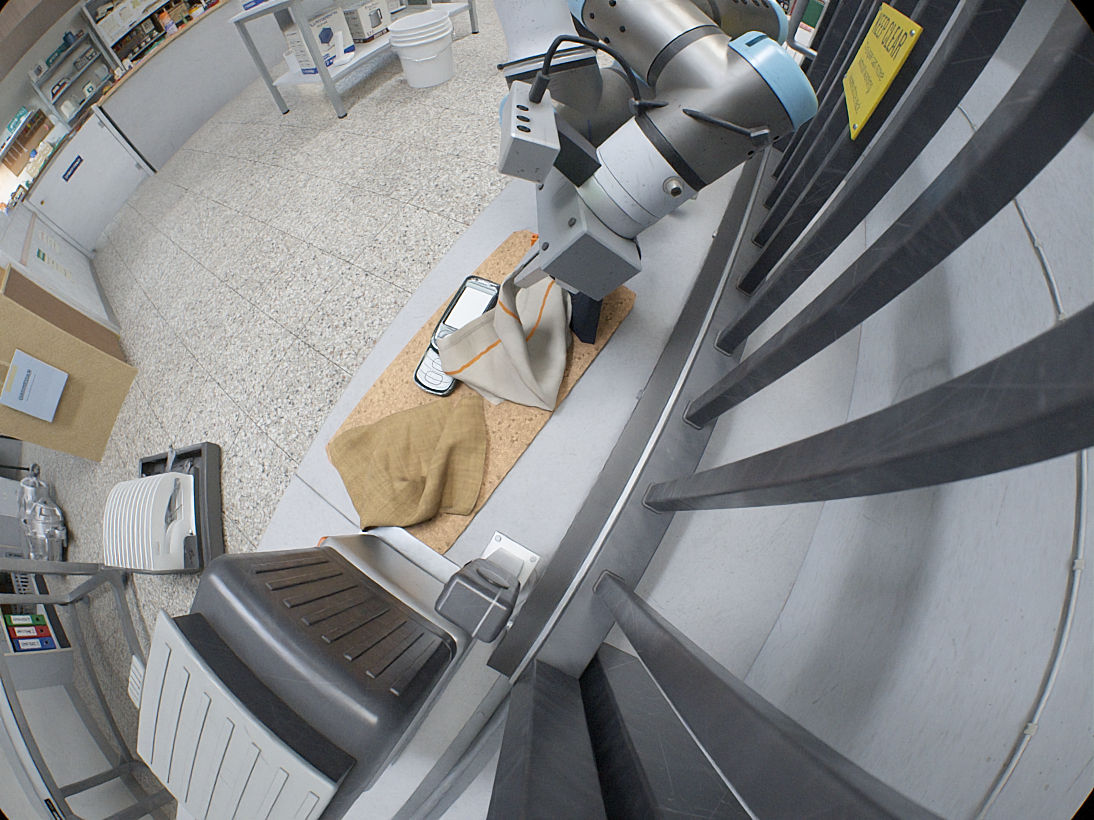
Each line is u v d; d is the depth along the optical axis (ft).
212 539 2.613
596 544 0.888
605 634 0.804
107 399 2.950
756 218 1.136
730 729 0.182
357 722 0.376
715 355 0.989
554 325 1.238
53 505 2.432
